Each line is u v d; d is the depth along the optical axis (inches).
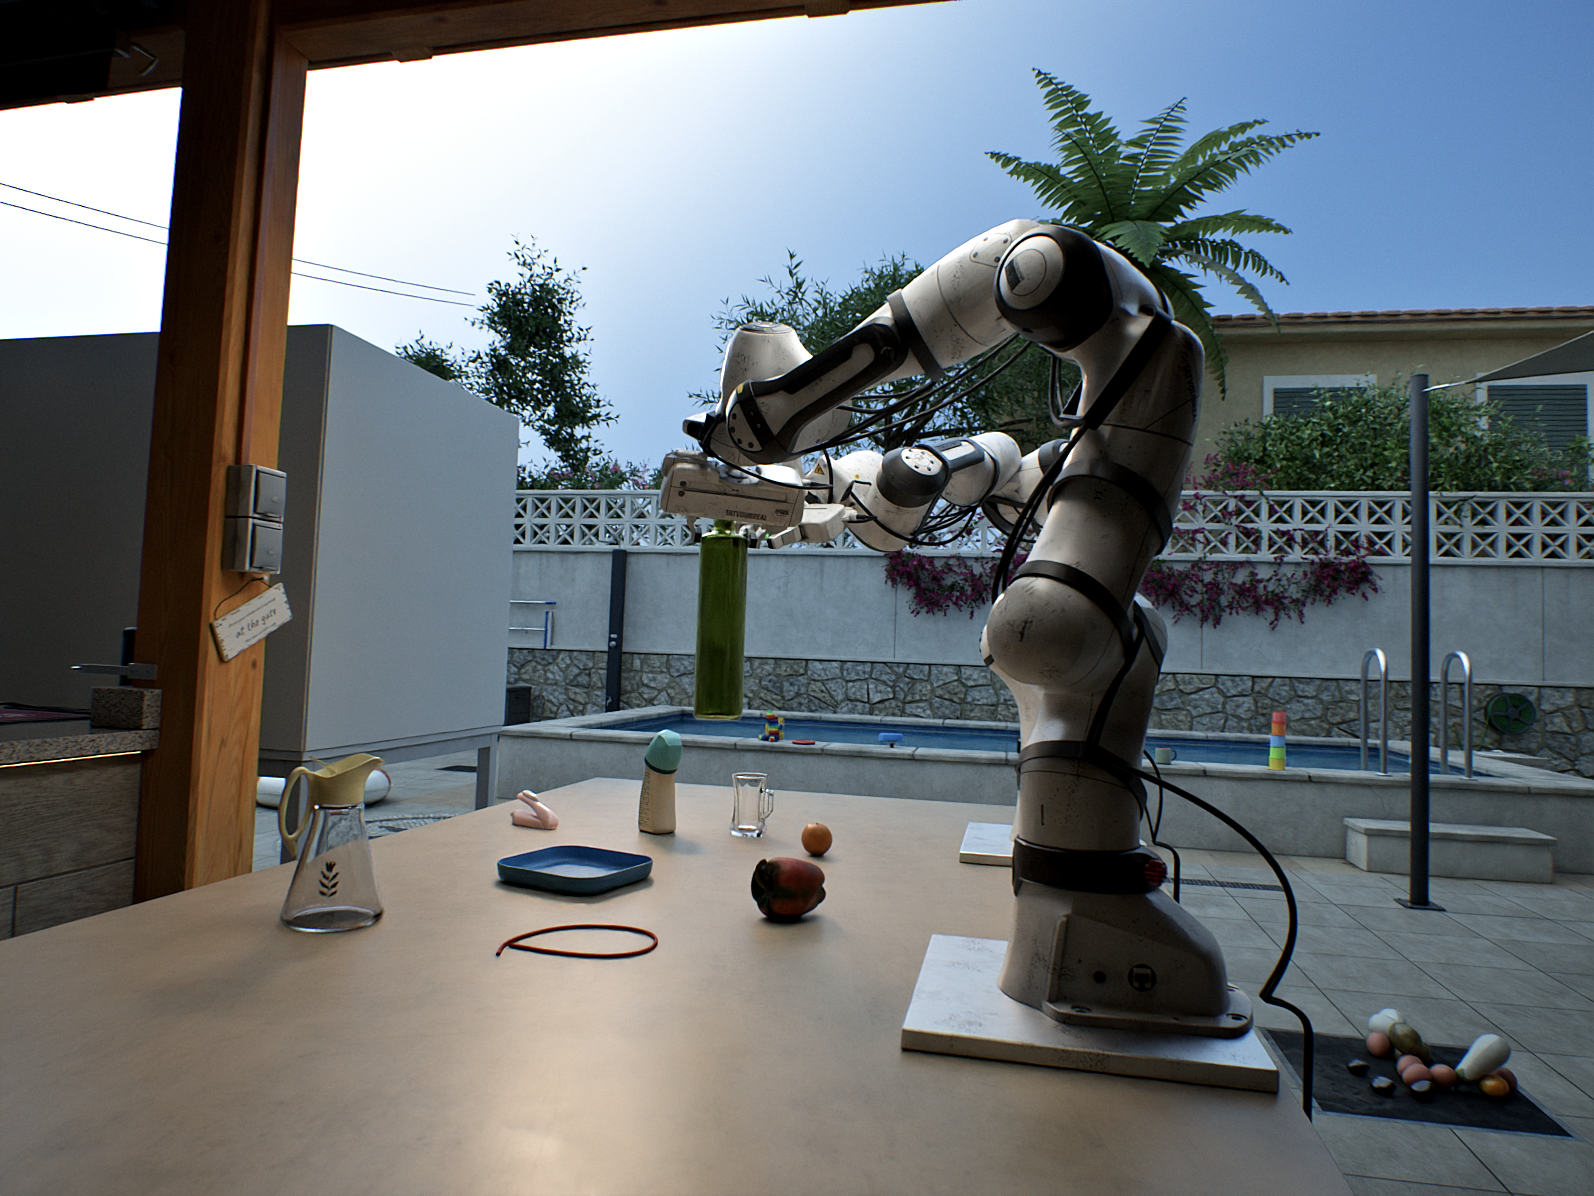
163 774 60.04
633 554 433.35
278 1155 24.13
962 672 398.50
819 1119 27.28
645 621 430.14
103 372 99.43
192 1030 31.46
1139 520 34.77
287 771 92.83
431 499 112.07
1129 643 35.06
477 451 121.82
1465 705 222.36
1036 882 35.49
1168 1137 26.80
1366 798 223.30
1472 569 362.10
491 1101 27.58
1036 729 38.33
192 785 59.60
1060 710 38.08
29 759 51.86
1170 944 33.67
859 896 52.71
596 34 74.00
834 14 67.77
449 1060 30.16
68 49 63.29
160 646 60.68
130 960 37.78
